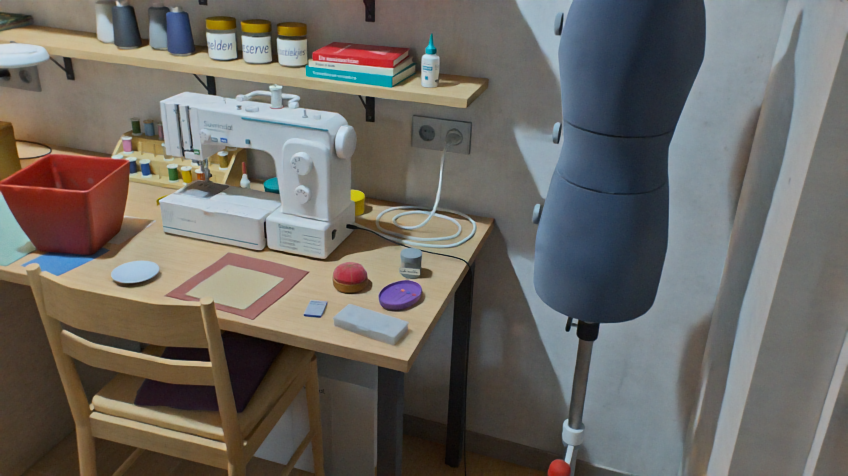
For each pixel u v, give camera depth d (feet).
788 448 3.788
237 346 5.903
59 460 6.900
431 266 5.269
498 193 5.967
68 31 6.671
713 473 4.439
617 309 4.293
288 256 5.352
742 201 5.126
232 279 5.016
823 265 3.379
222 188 5.757
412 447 7.121
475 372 6.740
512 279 6.233
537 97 5.553
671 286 5.781
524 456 6.886
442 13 5.549
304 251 5.291
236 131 5.244
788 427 3.744
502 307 6.374
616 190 4.088
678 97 3.910
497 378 6.683
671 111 3.946
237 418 4.844
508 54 5.501
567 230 4.236
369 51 5.503
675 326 5.901
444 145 5.925
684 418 6.197
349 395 6.272
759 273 3.970
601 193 4.112
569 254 4.242
